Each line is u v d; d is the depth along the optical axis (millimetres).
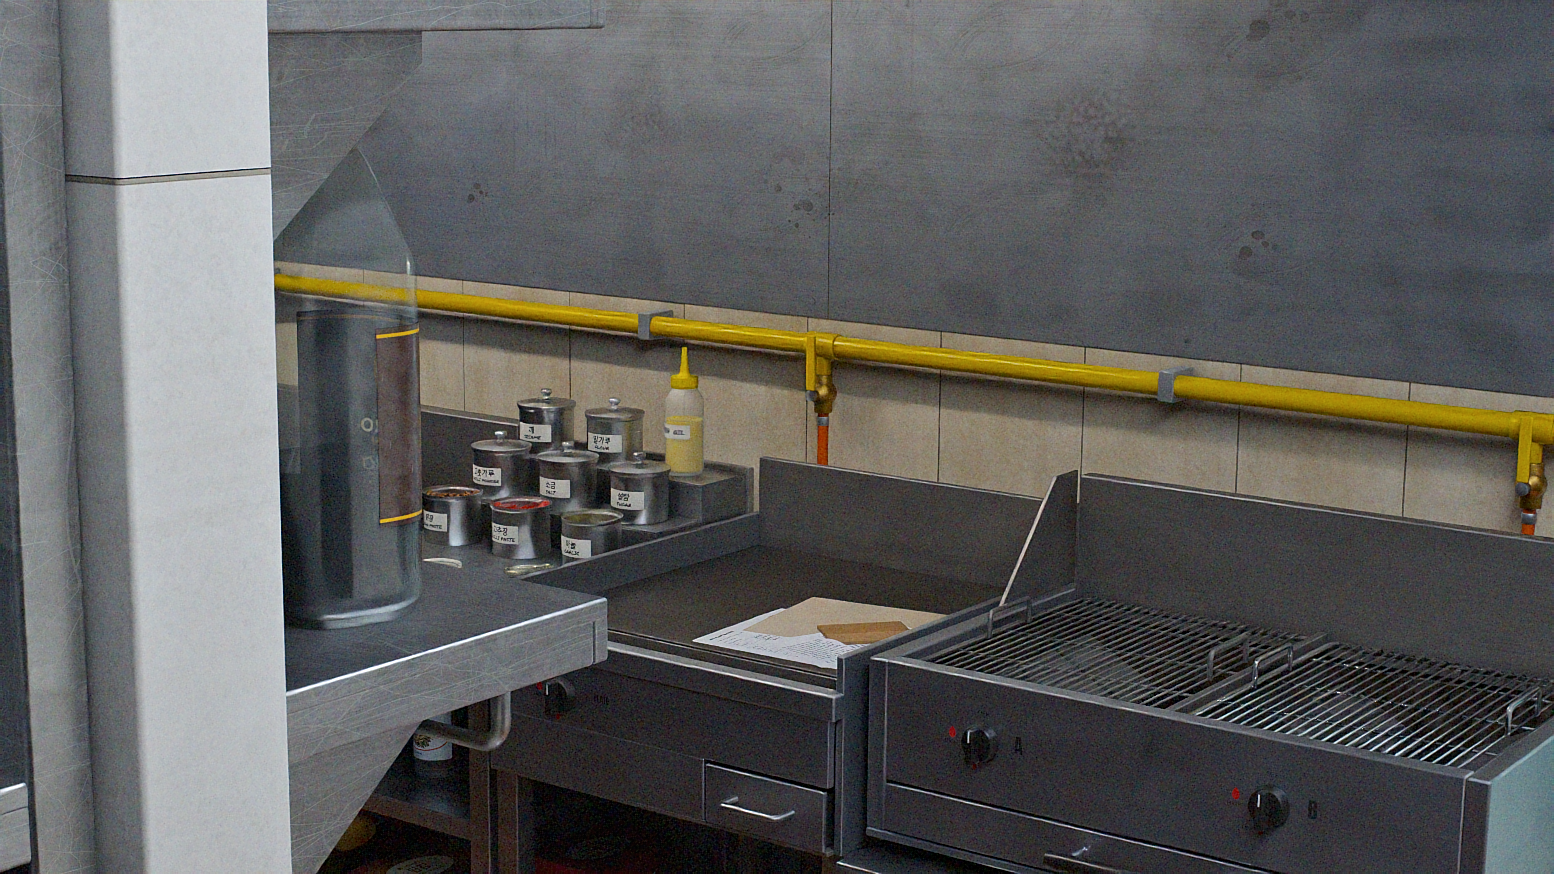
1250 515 3195
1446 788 2579
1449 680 3059
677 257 3962
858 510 3704
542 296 4154
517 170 4144
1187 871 2782
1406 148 3199
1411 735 2733
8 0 914
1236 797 2732
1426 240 3200
